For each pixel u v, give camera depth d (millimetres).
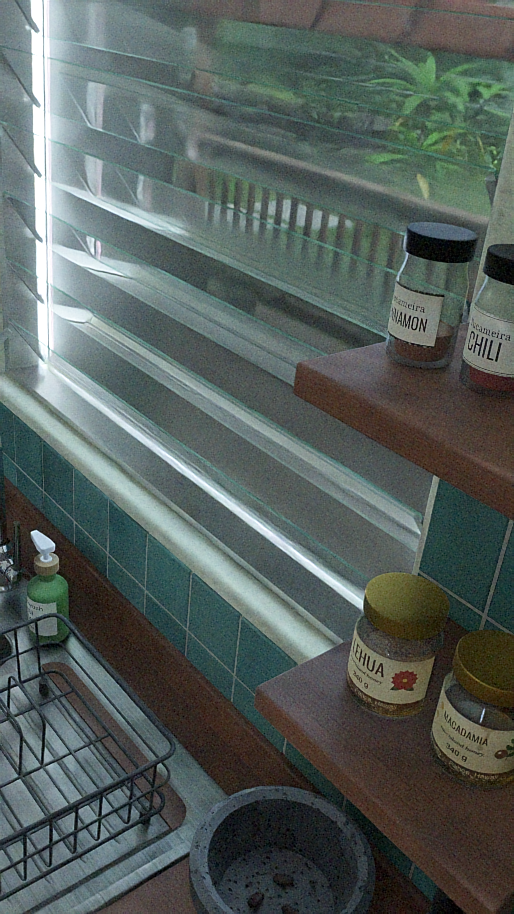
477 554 747
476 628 769
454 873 557
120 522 1265
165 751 1130
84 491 1335
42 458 1437
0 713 1169
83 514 1359
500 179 649
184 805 1061
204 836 885
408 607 642
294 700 681
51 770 1093
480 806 606
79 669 1248
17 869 940
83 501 1347
